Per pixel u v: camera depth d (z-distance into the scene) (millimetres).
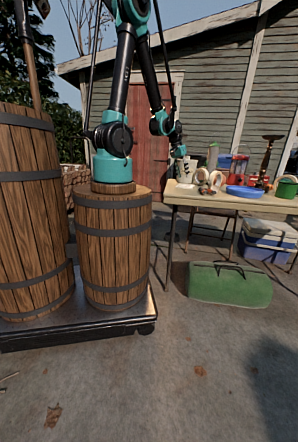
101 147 644
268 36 2312
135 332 899
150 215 783
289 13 2199
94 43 599
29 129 562
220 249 1766
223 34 2385
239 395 680
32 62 681
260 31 2287
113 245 685
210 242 1902
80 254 764
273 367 778
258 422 612
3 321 754
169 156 3066
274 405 657
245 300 1000
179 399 660
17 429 570
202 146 2922
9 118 511
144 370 743
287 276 1403
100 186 650
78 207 677
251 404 656
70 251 811
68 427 579
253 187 1013
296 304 1130
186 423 601
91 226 665
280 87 2470
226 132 2792
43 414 605
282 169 2809
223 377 733
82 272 809
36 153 592
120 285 769
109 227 657
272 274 1418
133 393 670
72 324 757
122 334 821
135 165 3242
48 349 802
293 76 2408
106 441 555
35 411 611
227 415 625
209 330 930
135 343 847
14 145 538
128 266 748
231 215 1407
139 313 825
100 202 623
